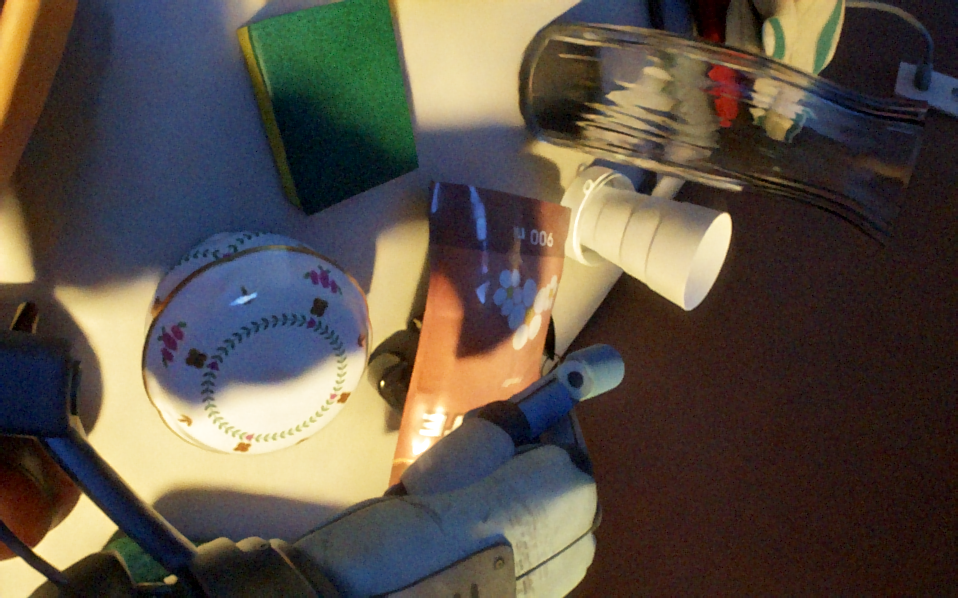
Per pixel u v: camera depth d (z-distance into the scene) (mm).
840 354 291
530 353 256
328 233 209
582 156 308
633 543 305
